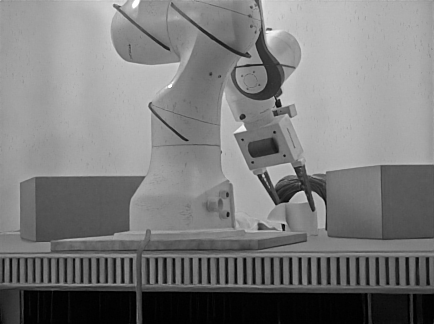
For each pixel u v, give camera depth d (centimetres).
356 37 252.9
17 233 252.8
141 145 271.5
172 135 140.5
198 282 123.0
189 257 123.3
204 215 135.8
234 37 138.7
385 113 250.1
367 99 251.1
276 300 300.6
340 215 174.9
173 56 144.7
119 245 131.1
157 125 142.4
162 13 142.4
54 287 133.6
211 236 132.6
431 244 134.4
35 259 130.4
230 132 263.8
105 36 276.2
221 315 306.7
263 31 167.8
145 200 134.0
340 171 174.9
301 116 256.5
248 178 261.1
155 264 125.1
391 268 115.3
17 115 284.1
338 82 254.5
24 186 202.9
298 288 122.8
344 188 173.1
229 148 263.7
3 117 284.9
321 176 226.1
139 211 133.8
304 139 256.0
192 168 138.6
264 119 184.2
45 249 142.4
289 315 295.5
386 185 158.1
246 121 185.0
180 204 132.4
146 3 144.2
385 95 250.4
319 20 257.3
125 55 148.2
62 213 181.6
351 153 251.8
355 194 168.1
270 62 168.0
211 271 122.4
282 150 185.0
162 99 141.7
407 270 115.0
